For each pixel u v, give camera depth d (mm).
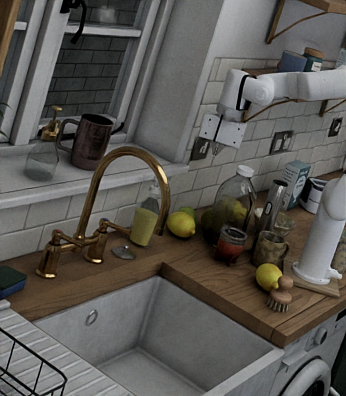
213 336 2265
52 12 2132
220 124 2468
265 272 2372
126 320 2273
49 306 1953
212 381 2267
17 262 2070
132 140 2660
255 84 2427
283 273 2522
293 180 3095
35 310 1911
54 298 1964
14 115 2184
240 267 2489
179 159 2616
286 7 2861
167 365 2333
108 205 2358
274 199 2568
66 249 2083
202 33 2533
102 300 2130
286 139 3232
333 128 3627
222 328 2253
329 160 3762
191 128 2609
